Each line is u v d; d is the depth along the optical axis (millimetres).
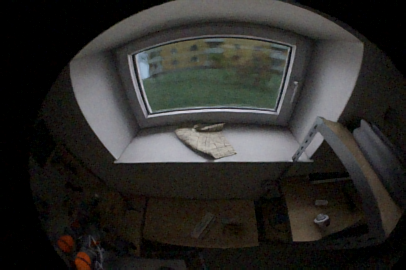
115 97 341
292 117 614
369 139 177
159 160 467
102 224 661
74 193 761
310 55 264
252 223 831
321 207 512
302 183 615
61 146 230
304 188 593
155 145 530
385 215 84
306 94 436
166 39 188
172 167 537
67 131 202
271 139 584
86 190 864
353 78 151
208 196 903
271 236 761
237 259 1257
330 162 546
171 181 667
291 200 547
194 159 477
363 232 1213
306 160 499
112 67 203
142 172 571
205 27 166
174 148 517
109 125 365
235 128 634
